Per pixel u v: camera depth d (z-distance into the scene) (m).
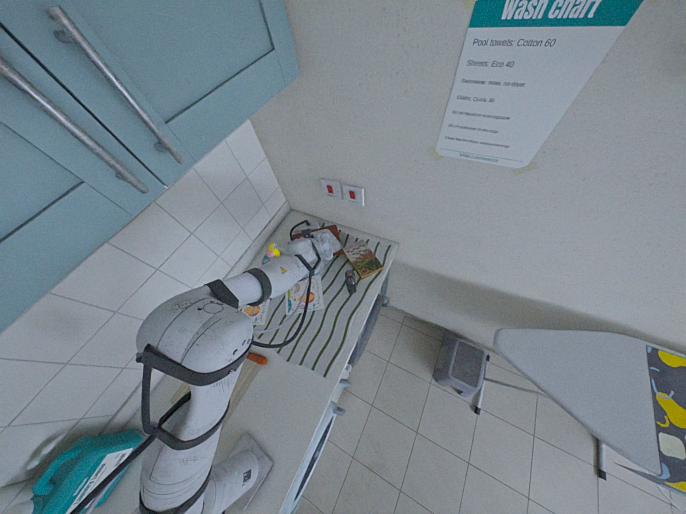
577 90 0.365
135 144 0.315
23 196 0.248
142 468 0.278
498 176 0.540
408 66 0.446
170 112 0.345
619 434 0.592
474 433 1.288
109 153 0.294
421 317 1.589
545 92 0.384
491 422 1.302
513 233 0.654
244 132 0.775
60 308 0.505
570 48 0.333
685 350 0.707
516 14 0.331
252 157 0.842
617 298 0.668
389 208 0.815
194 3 0.324
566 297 0.765
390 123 0.558
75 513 0.212
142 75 0.302
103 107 0.275
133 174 0.325
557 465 1.173
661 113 0.343
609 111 0.368
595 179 0.453
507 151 0.486
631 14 0.287
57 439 0.584
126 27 0.274
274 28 0.443
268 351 0.795
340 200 0.912
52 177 0.263
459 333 1.501
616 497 1.085
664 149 0.373
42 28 0.219
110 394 0.669
